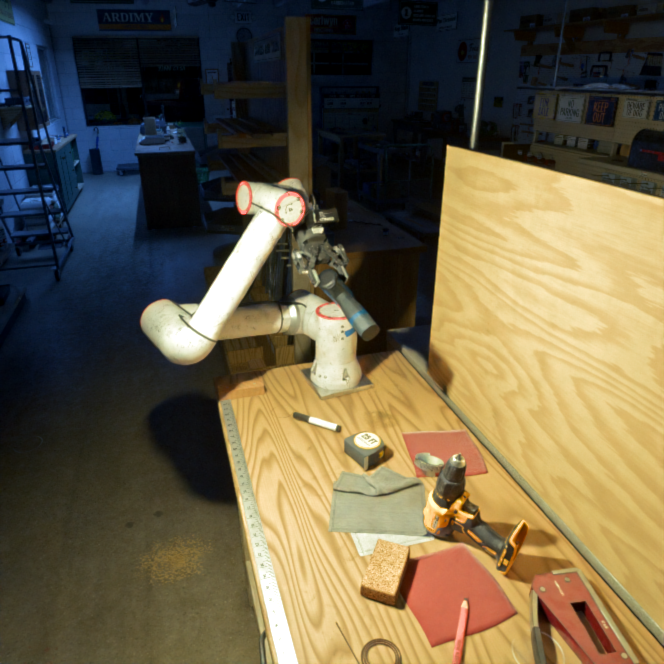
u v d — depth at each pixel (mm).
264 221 1210
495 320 1218
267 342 3082
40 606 1868
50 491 2403
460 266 1338
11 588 1933
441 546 1014
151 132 7142
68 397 3117
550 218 995
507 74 8236
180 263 5356
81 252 5696
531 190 1037
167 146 6331
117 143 10394
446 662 807
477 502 1121
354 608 893
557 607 862
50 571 2007
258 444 1297
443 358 1492
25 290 4437
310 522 1070
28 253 5672
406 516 1081
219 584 1969
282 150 2941
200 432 2821
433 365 1559
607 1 6216
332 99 10861
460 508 980
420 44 10760
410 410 1432
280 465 1227
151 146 6687
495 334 1225
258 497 1133
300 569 966
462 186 1279
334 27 10684
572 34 6601
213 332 1218
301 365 1652
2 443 2715
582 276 934
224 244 5848
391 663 806
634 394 854
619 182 3540
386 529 1050
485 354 1278
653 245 783
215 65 10339
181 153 6274
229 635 1784
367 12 10752
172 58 10053
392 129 11939
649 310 805
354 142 9889
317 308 1482
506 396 1213
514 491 1150
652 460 834
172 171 6328
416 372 1615
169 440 2757
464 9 9097
